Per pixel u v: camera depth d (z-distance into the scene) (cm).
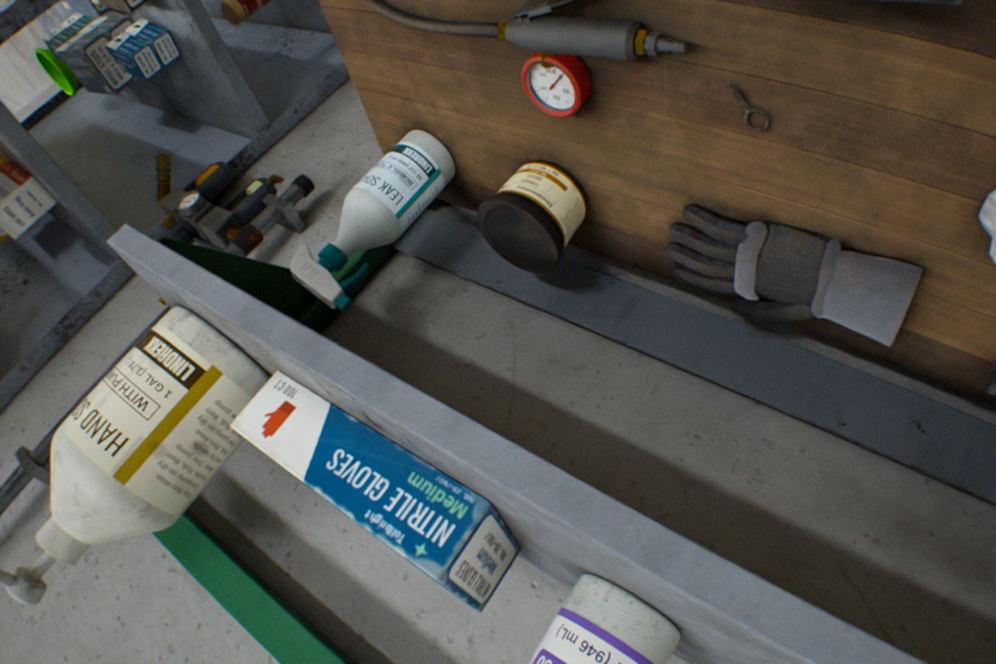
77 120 144.8
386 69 72.7
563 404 71.7
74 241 112.1
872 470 59.8
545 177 66.9
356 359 43.4
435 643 59.1
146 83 127.7
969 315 50.1
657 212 64.8
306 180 98.6
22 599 49.9
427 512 41.9
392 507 42.7
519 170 69.8
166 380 53.9
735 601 29.5
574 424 69.9
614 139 60.2
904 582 53.1
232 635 63.3
